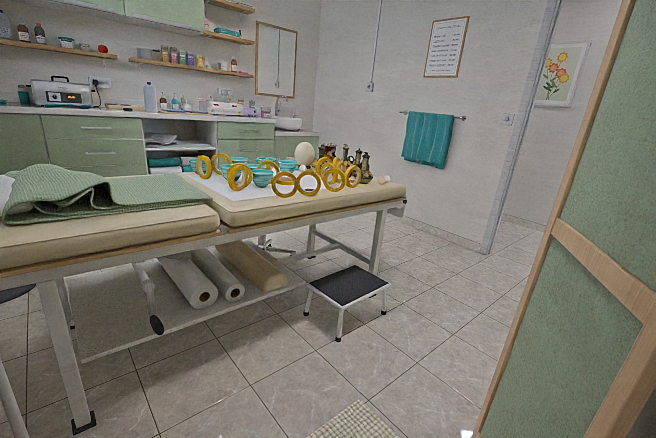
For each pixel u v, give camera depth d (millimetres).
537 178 3389
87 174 1035
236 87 3334
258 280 1439
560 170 3221
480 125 2554
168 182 1288
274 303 1773
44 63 2338
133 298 1296
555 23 2109
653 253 406
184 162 2831
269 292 1430
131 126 2400
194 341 1442
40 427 1013
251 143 3095
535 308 725
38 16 2239
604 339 469
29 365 1231
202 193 1197
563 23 3002
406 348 1526
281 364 1363
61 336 898
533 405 645
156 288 1378
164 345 1402
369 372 1365
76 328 1105
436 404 1241
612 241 495
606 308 479
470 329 1709
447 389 1315
